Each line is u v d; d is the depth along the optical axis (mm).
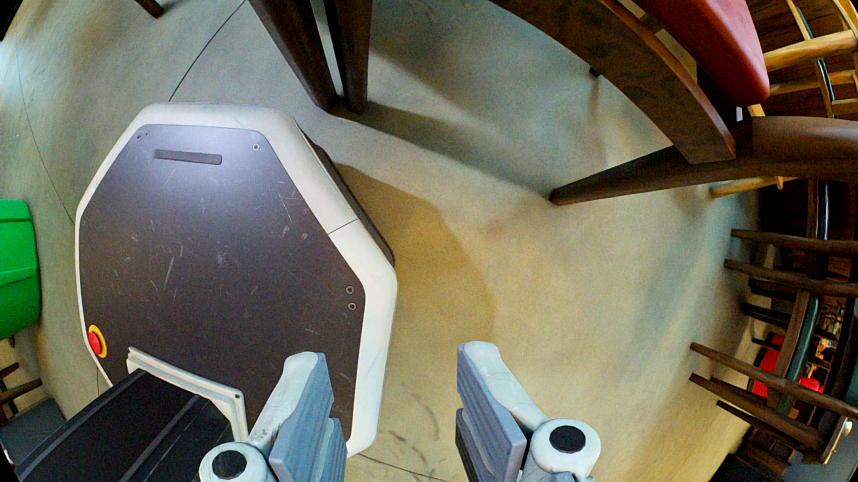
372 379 260
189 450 142
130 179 191
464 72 507
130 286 198
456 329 543
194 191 211
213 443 173
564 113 552
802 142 76
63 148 299
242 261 226
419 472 559
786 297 604
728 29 80
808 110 333
